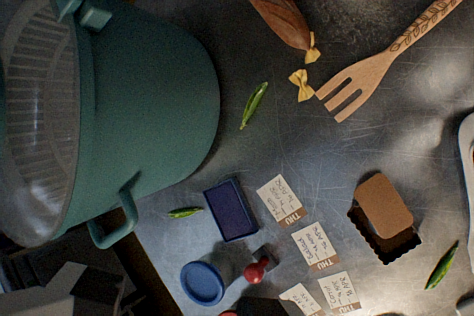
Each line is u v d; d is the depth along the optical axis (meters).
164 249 0.582
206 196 0.506
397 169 0.384
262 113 0.457
